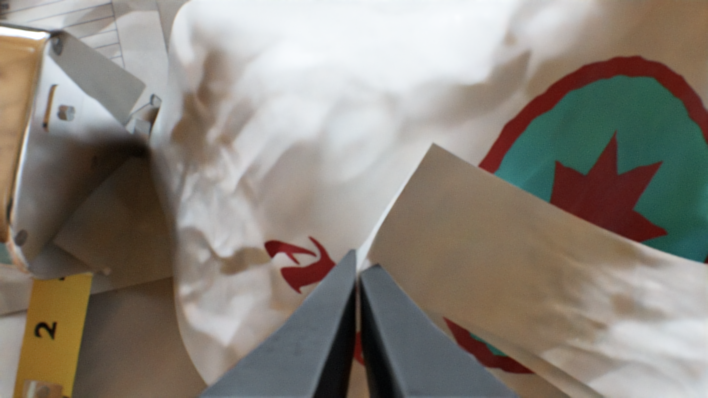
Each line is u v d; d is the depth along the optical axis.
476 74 0.149
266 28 0.155
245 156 0.154
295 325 0.089
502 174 0.159
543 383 0.211
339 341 0.092
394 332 0.086
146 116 0.221
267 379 0.074
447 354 0.080
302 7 0.161
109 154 0.195
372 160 0.142
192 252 0.183
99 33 0.232
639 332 0.158
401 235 0.119
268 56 0.150
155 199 0.228
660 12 0.165
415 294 0.134
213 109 0.157
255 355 0.080
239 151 0.155
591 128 0.170
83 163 0.178
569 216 0.150
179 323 0.192
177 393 0.225
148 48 0.232
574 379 0.161
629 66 0.168
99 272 0.209
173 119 0.172
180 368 0.225
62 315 0.215
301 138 0.144
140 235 0.227
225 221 0.166
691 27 0.173
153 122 0.230
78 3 0.233
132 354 0.226
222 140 0.158
